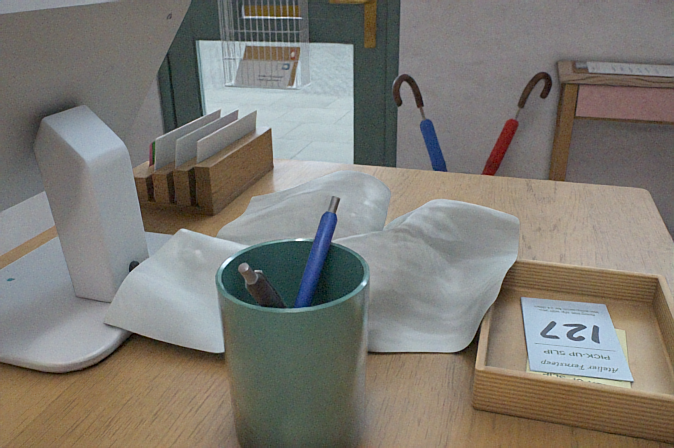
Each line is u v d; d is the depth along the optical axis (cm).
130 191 45.3
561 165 184.0
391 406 35.8
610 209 63.4
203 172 61.3
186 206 63.6
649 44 187.3
